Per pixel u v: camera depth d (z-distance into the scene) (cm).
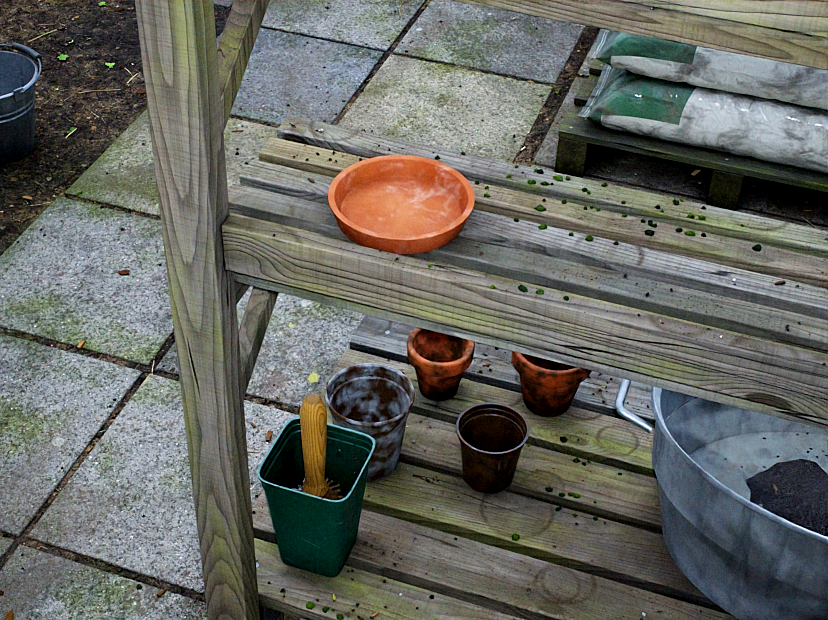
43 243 280.8
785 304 117.2
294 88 333.7
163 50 100.4
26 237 282.3
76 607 207.9
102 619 206.2
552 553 155.2
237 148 311.0
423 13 367.1
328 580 151.2
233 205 126.4
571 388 168.7
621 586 151.6
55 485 227.8
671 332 102.3
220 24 359.9
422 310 109.7
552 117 326.7
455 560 153.9
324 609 147.7
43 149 309.2
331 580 151.2
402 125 321.3
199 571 214.1
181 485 228.3
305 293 117.4
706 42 89.5
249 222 112.0
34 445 234.9
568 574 152.8
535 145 316.5
